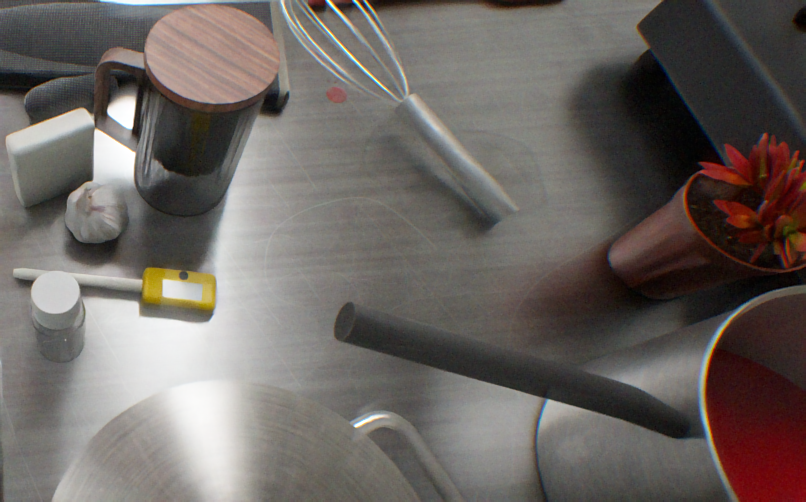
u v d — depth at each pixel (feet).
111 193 1.416
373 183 1.595
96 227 1.418
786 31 1.479
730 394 1.246
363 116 1.690
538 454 1.282
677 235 1.300
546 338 1.409
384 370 1.380
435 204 1.566
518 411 1.338
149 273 1.431
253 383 0.928
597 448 1.134
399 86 1.649
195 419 0.894
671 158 1.621
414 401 1.349
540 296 1.454
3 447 1.317
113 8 1.754
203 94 1.143
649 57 1.732
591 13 1.850
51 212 1.564
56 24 1.716
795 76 1.418
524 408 1.340
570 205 1.562
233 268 1.492
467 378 1.370
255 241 1.524
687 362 1.020
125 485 0.851
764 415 1.228
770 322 1.160
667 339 1.132
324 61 1.777
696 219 1.276
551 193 1.578
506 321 1.428
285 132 1.668
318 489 0.838
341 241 1.522
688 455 0.960
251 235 1.531
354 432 0.894
